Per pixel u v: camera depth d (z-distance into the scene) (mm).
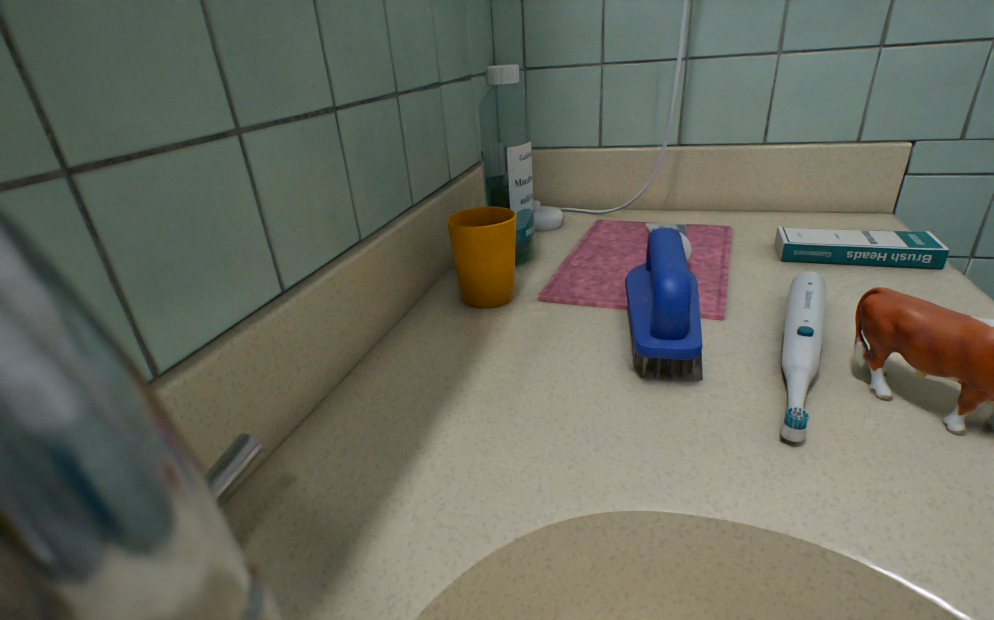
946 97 644
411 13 527
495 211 551
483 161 586
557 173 815
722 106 718
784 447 335
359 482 335
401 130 531
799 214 732
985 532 271
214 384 311
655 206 795
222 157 318
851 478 309
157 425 62
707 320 487
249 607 75
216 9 305
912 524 279
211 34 306
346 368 445
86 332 57
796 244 580
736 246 644
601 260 624
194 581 64
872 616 268
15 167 217
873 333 362
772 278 556
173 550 61
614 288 553
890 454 324
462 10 650
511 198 593
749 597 303
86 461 54
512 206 597
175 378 289
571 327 494
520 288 580
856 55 651
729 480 315
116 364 58
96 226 251
